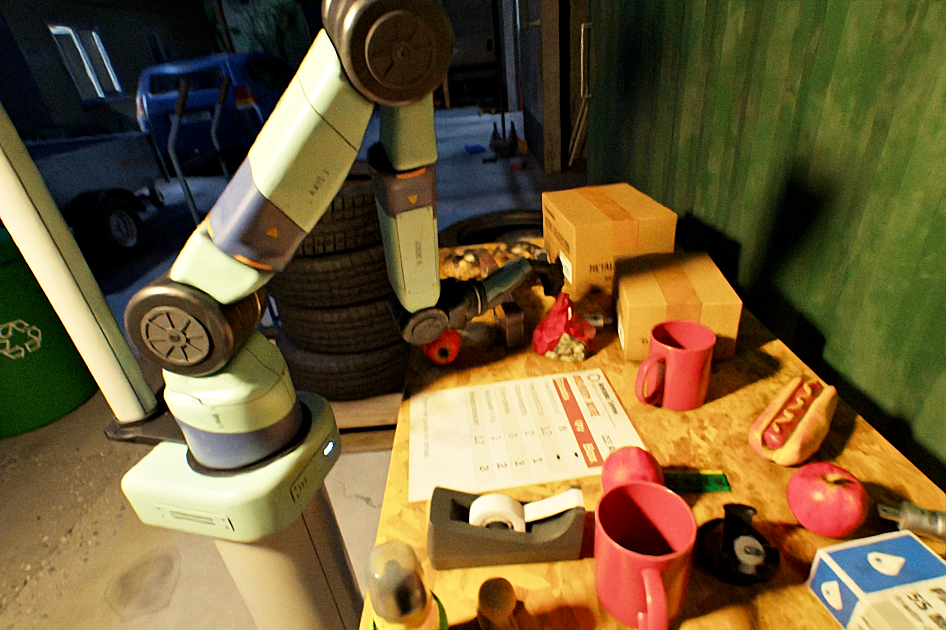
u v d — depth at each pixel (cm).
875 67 74.5
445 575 50.6
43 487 181.0
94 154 395.0
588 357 81.8
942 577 41.1
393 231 59.0
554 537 48.7
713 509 54.4
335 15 42.5
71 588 143.8
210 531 64.1
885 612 39.1
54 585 145.3
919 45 66.0
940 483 68.8
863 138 77.6
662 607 37.9
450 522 49.2
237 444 61.9
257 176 48.6
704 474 58.4
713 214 129.2
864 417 82.7
